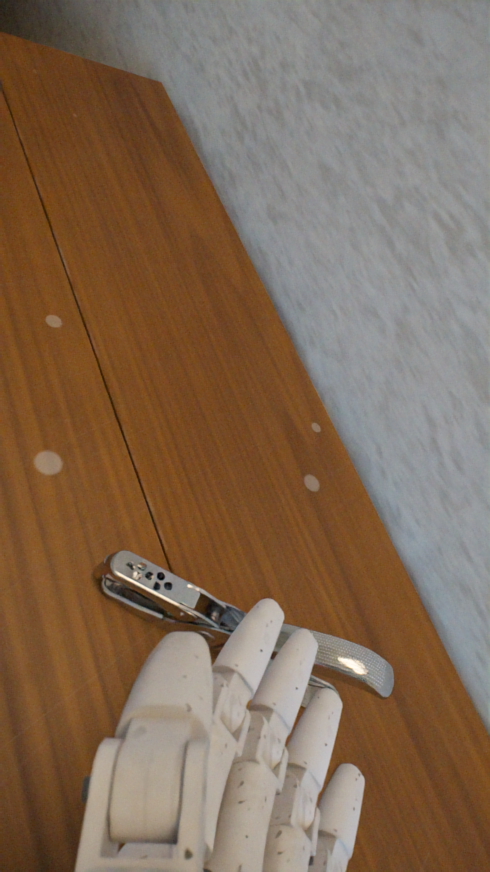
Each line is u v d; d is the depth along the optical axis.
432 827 0.268
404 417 0.361
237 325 0.384
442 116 0.320
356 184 0.372
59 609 0.234
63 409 0.283
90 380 0.300
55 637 0.228
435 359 0.339
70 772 0.207
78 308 0.324
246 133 0.453
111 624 0.242
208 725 0.085
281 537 0.311
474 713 0.316
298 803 0.158
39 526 0.247
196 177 0.452
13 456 0.258
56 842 0.195
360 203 0.371
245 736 0.150
